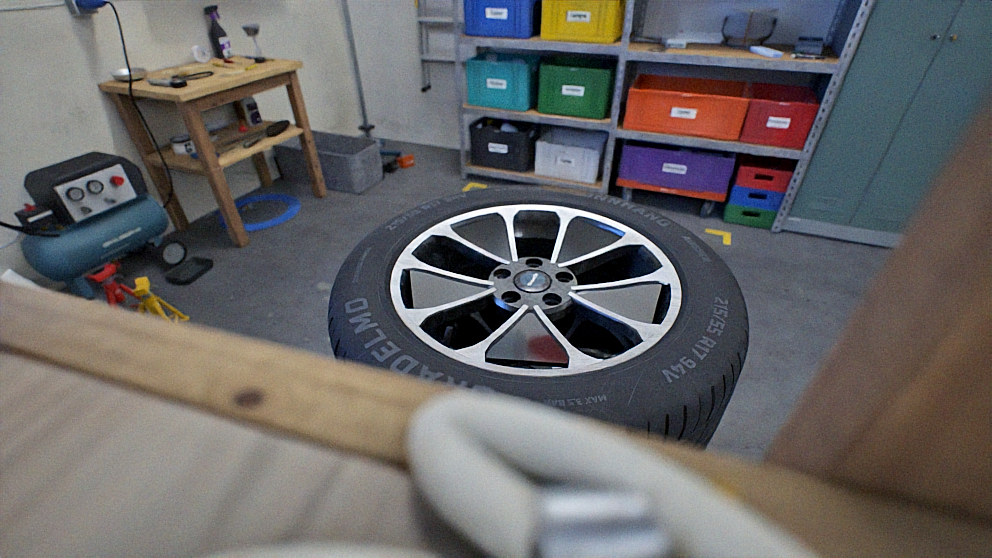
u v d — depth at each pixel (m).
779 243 2.496
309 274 2.311
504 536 0.085
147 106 2.411
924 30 1.923
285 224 2.732
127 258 2.450
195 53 2.504
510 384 0.545
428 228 0.867
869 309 0.102
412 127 3.773
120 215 2.150
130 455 0.114
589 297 0.735
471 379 0.550
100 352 0.143
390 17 3.331
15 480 0.110
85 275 2.324
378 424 0.120
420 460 0.099
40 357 0.143
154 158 2.388
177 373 0.135
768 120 2.325
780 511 0.101
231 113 2.855
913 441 0.094
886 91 2.079
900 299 0.092
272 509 0.103
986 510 0.099
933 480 0.099
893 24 1.950
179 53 2.498
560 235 0.871
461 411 0.105
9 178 1.979
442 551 0.095
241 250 2.502
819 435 0.114
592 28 2.428
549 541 0.081
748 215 2.730
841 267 2.306
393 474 0.109
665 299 0.710
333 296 0.697
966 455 0.092
